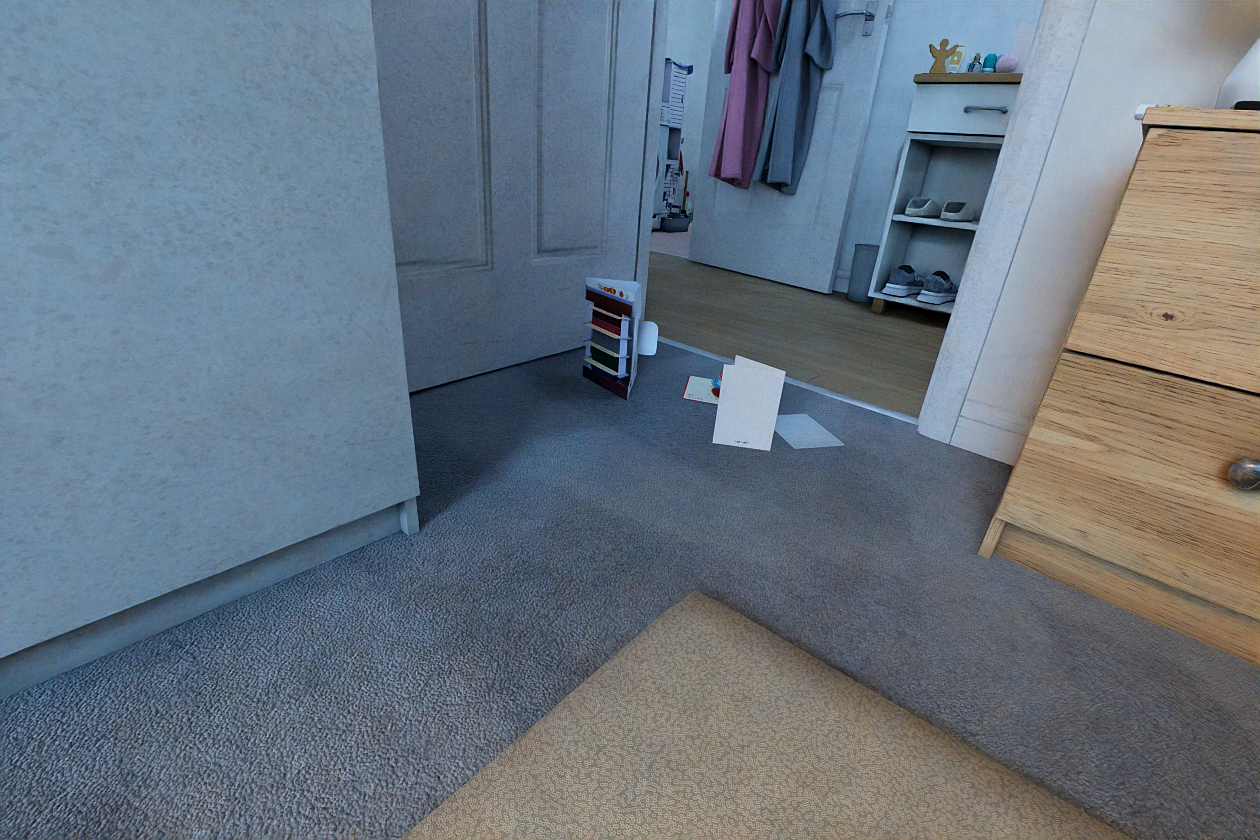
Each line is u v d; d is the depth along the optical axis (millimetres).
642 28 1258
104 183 384
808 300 2256
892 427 1146
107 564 462
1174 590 640
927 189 2134
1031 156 882
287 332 510
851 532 794
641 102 1333
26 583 424
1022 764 483
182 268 435
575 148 1230
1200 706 550
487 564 677
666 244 3508
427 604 610
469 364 1199
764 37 2225
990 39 1898
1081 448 637
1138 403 590
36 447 403
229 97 420
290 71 444
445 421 1021
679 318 1831
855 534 790
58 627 449
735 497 857
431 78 941
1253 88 561
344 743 459
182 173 415
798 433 1080
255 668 517
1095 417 620
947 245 2142
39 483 411
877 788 447
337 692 502
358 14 465
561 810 416
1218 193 506
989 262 962
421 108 945
